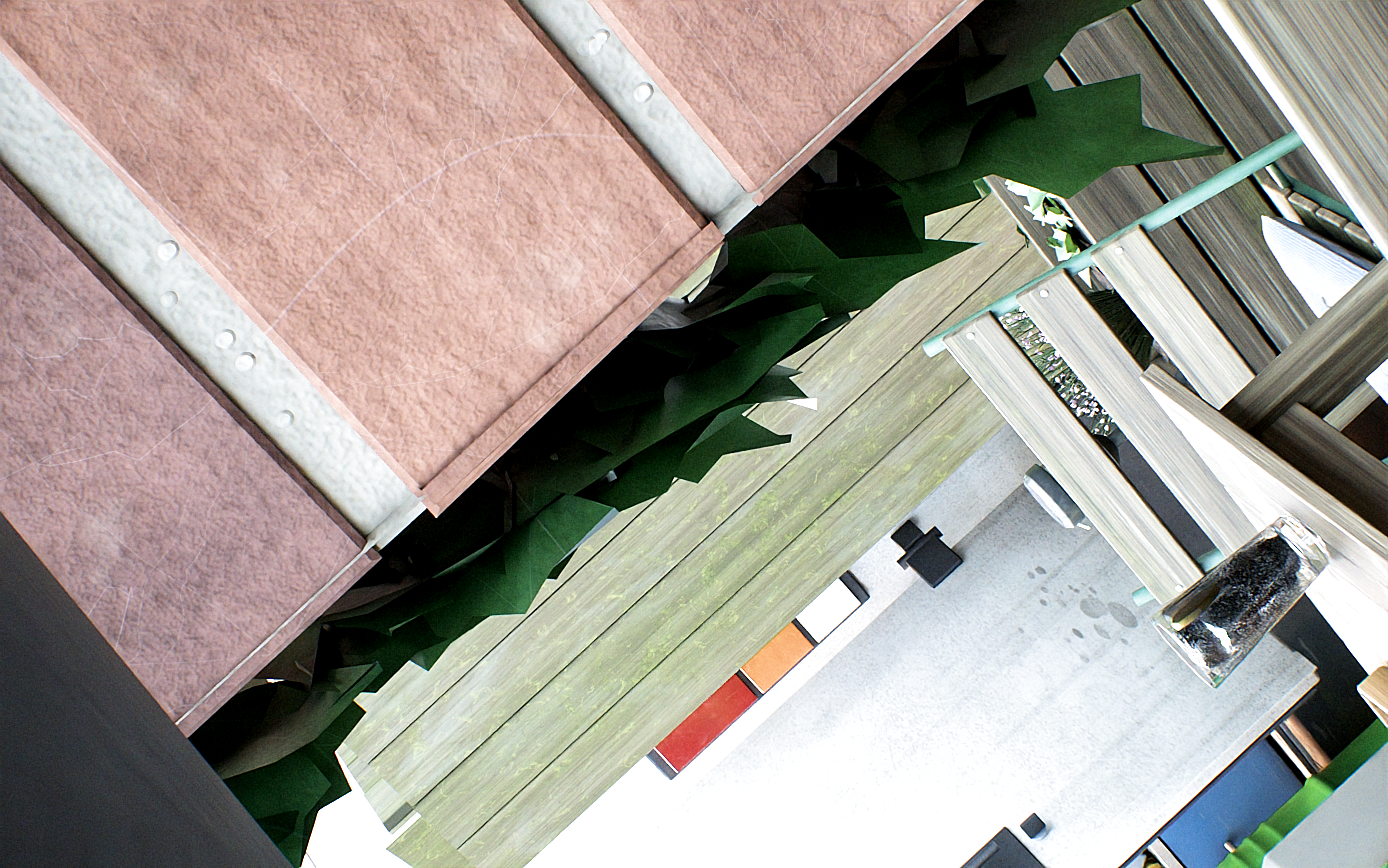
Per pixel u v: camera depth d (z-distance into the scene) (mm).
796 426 5880
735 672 6040
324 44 582
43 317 581
